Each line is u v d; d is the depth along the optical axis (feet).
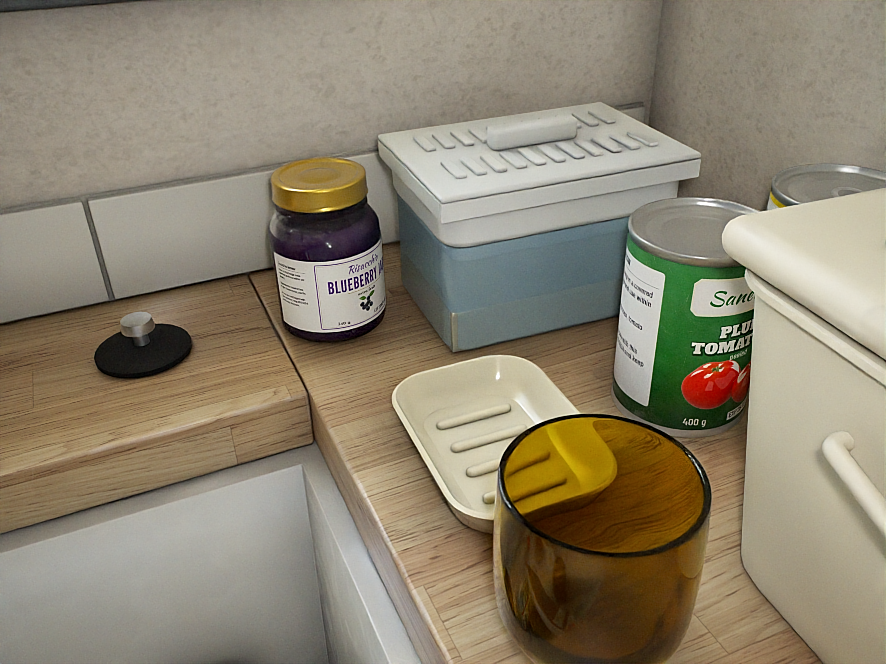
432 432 1.474
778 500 1.056
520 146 1.710
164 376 1.684
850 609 0.978
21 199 1.786
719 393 1.428
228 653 1.807
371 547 1.392
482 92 2.105
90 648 1.646
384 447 1.473
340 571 1.488
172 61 1.775
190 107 1.834
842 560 0.966
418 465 1.429
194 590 1.684
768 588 1.139
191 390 1.639
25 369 1.720
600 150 1.660
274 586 1.770
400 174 1.707
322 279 1.673
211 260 1.993
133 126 1.805
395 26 1.933
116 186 1.851
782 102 1.895
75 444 1.505
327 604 1.747
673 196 1.706
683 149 1.674
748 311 1.354
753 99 1.974
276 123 1.929
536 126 1.698
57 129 1.748
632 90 2.289
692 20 2.104
